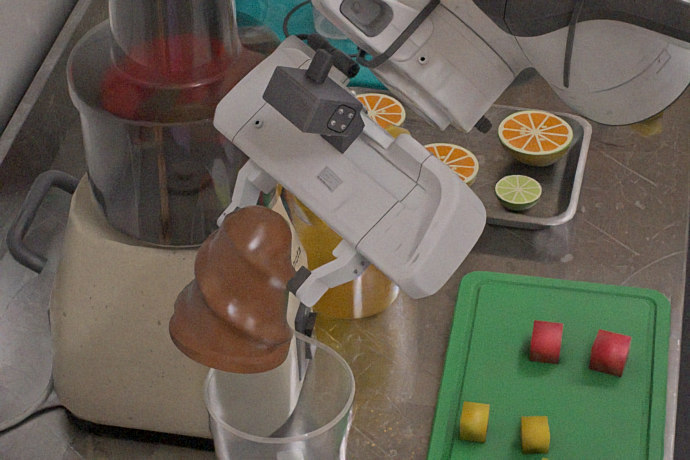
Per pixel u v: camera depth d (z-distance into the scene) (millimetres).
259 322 1108
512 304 1595
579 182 1712
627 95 1050
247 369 1117
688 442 2576
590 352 1547
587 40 997
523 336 1563
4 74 1700
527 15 976
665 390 1512
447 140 1799
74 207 1406
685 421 2609
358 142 1115
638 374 1526
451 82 1090
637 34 1013
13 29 1710
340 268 1094
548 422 1482
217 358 1113
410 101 1146
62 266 1426
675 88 1064
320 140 1125
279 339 1120
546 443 1448
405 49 1087
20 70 1743
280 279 1102
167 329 1406
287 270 1106
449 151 1734
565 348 1551
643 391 1511
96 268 1393
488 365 1535
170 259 1366
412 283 1067
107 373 1444
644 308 1591
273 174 1132
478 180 1749
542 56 1022
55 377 1488
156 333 1410
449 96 1092
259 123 1146
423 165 1074
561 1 964
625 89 1045
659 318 1580
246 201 1151
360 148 1113
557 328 1536
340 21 1097
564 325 1574
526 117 1777
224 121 1162
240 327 1101
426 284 1076
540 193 1697
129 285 1392
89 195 1417
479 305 1594
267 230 1095
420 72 1087
